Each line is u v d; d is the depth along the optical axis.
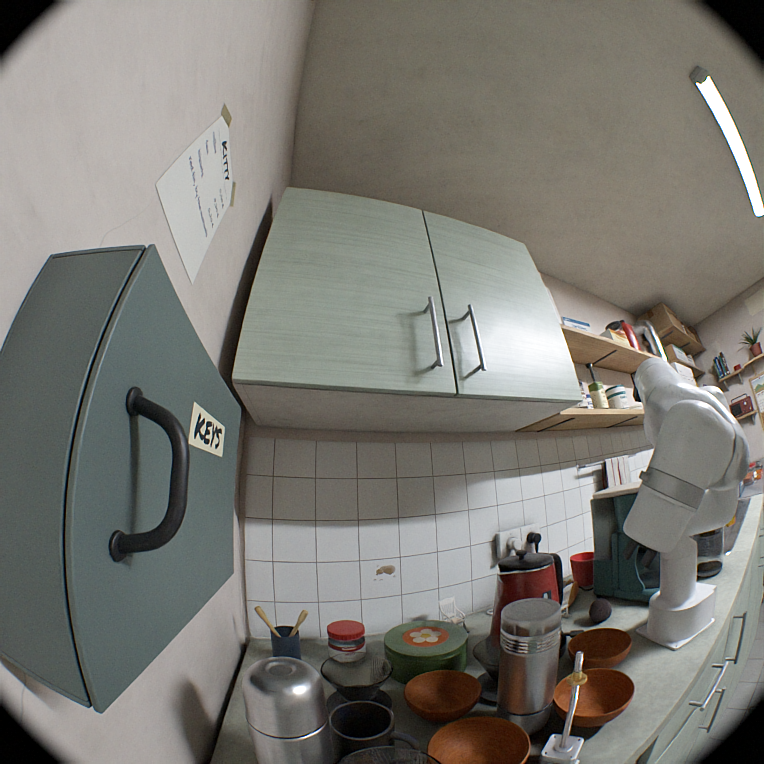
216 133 0.233
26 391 0.056
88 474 0.063
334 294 0.531
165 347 0.126
